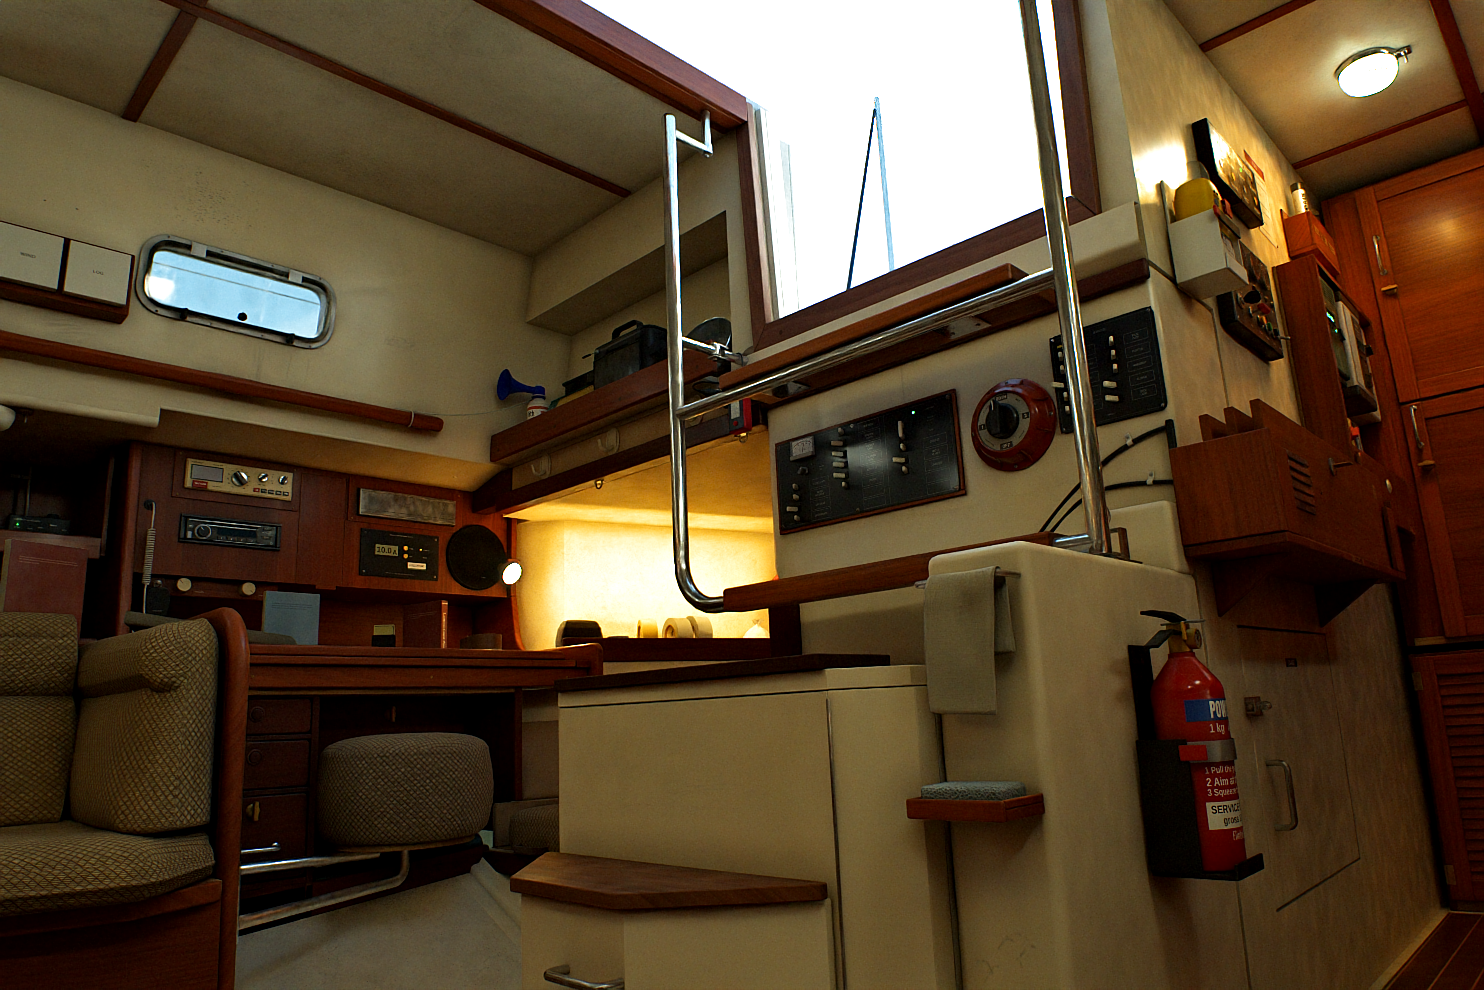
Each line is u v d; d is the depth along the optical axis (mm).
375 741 2001
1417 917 2071
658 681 1276
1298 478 1433
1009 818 949
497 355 2834
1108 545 1287
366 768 1956
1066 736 1047
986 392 1731
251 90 2078
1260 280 1930
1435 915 2205
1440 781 2277
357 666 2101
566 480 2611
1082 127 1637
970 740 1075
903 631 1771
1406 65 2157
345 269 2509
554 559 3011
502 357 2846
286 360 2405
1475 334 2360
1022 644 1045
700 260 2557
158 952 1425
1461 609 2309
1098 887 1038
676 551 1894
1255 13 1978
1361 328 2512
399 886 2103
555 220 2704
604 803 1342
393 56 2001
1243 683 1496
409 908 2051
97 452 2400
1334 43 2077
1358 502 1746
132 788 1438
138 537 2296
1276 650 1651
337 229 2492
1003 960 1012
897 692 1088
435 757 1999
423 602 3040
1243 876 1072
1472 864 2213
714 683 1218
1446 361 2399
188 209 2238
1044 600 1068
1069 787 1031
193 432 2338
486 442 2811
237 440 2415
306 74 2039
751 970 1018
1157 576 1318
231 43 1929
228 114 2154
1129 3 1759
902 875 1044
